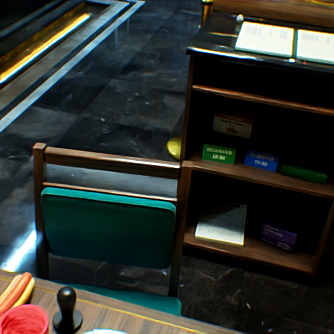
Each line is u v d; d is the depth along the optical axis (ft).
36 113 10.636
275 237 7.240
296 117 7.414
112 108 11.062
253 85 6.154
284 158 6.726
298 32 6.296
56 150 4.307
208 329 3.393
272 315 6.666
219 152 6.703
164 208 4.235
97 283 6.901
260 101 5.867
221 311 6.659
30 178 8.751
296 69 5.513
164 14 16.686
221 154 6.705
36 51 13.358
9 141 9.670
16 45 12.597
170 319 3.439
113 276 7.028
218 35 6.128
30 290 3.450
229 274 7.220
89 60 13.124
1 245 7.365
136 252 4.609
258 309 6.732
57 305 3.467
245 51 5.735
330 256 7.681
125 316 3.432
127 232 4.440
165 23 15.953
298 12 6.659
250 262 7.283
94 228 4.456
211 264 7.358
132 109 11.091
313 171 6.516
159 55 13.748
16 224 7.759
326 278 7.294
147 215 4.291
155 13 16.704
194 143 7.075
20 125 10.187
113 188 8.688
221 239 7.287
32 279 3.498
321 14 6.597
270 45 5.850
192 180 7.761
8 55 12.692
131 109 11.087
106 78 12.301
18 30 12.545
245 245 7.308
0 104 10.843
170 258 4.655
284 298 6.924
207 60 6.700
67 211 4.365
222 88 6.020
